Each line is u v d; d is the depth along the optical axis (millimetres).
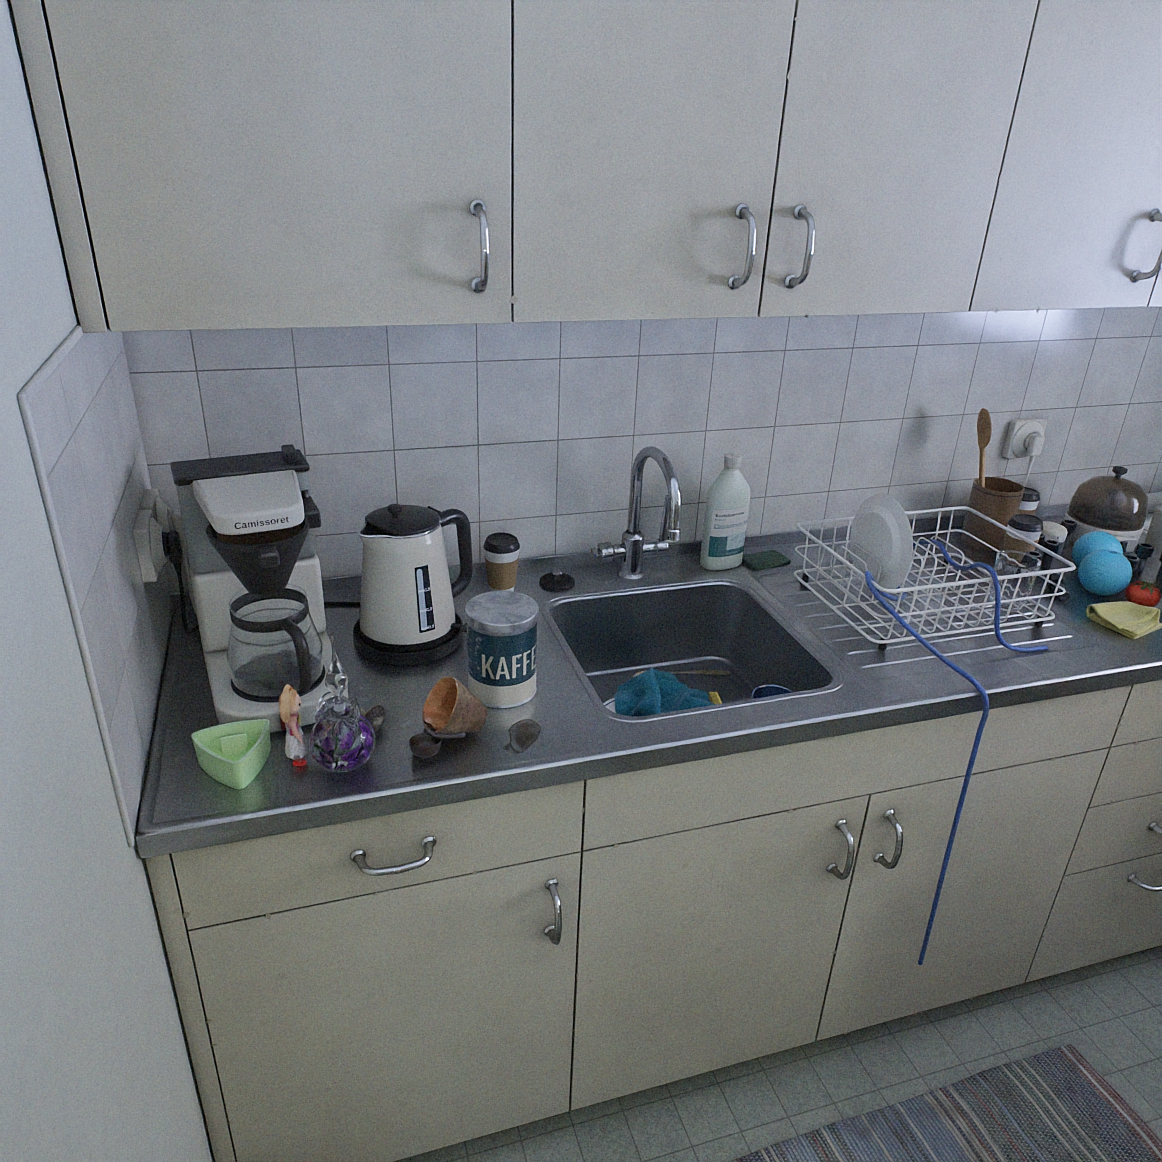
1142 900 1909
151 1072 1063
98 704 975
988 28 1278
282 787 1174
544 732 1301
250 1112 1382
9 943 662
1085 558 1757
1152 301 1576
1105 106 1386
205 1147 1360
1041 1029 1932
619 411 1689
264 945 1248
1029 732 1551
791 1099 1770
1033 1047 1893
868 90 1264
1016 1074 1828
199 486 1236
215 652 1384
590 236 1236
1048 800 1654
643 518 1806
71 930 813
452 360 1553
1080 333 1934
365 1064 1413
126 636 1167
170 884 1158
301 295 1158
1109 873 1824
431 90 1102
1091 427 2059
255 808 1134
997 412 1959
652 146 1209
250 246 1116
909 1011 1825
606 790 1315
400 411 1564
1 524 744
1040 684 1471
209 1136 1378
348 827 1204
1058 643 1603
